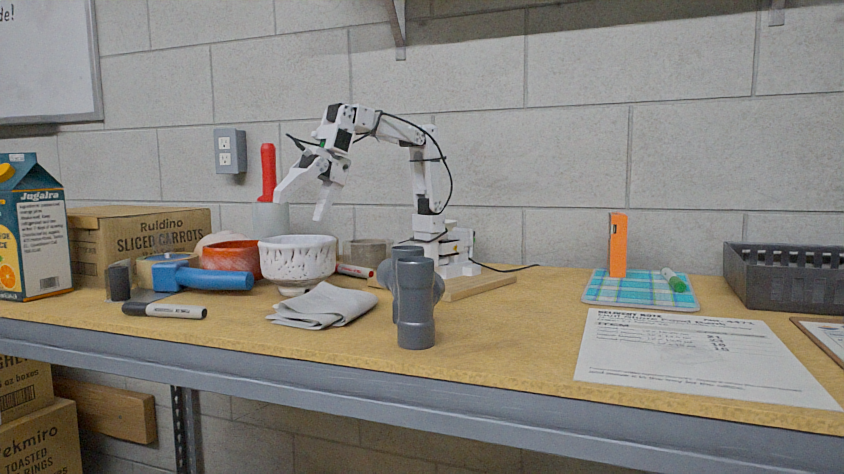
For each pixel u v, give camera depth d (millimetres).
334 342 643
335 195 794
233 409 1516
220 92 1400
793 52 937
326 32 1266
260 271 931
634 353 590
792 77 942
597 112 1067
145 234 1014
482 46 1135
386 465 1351
